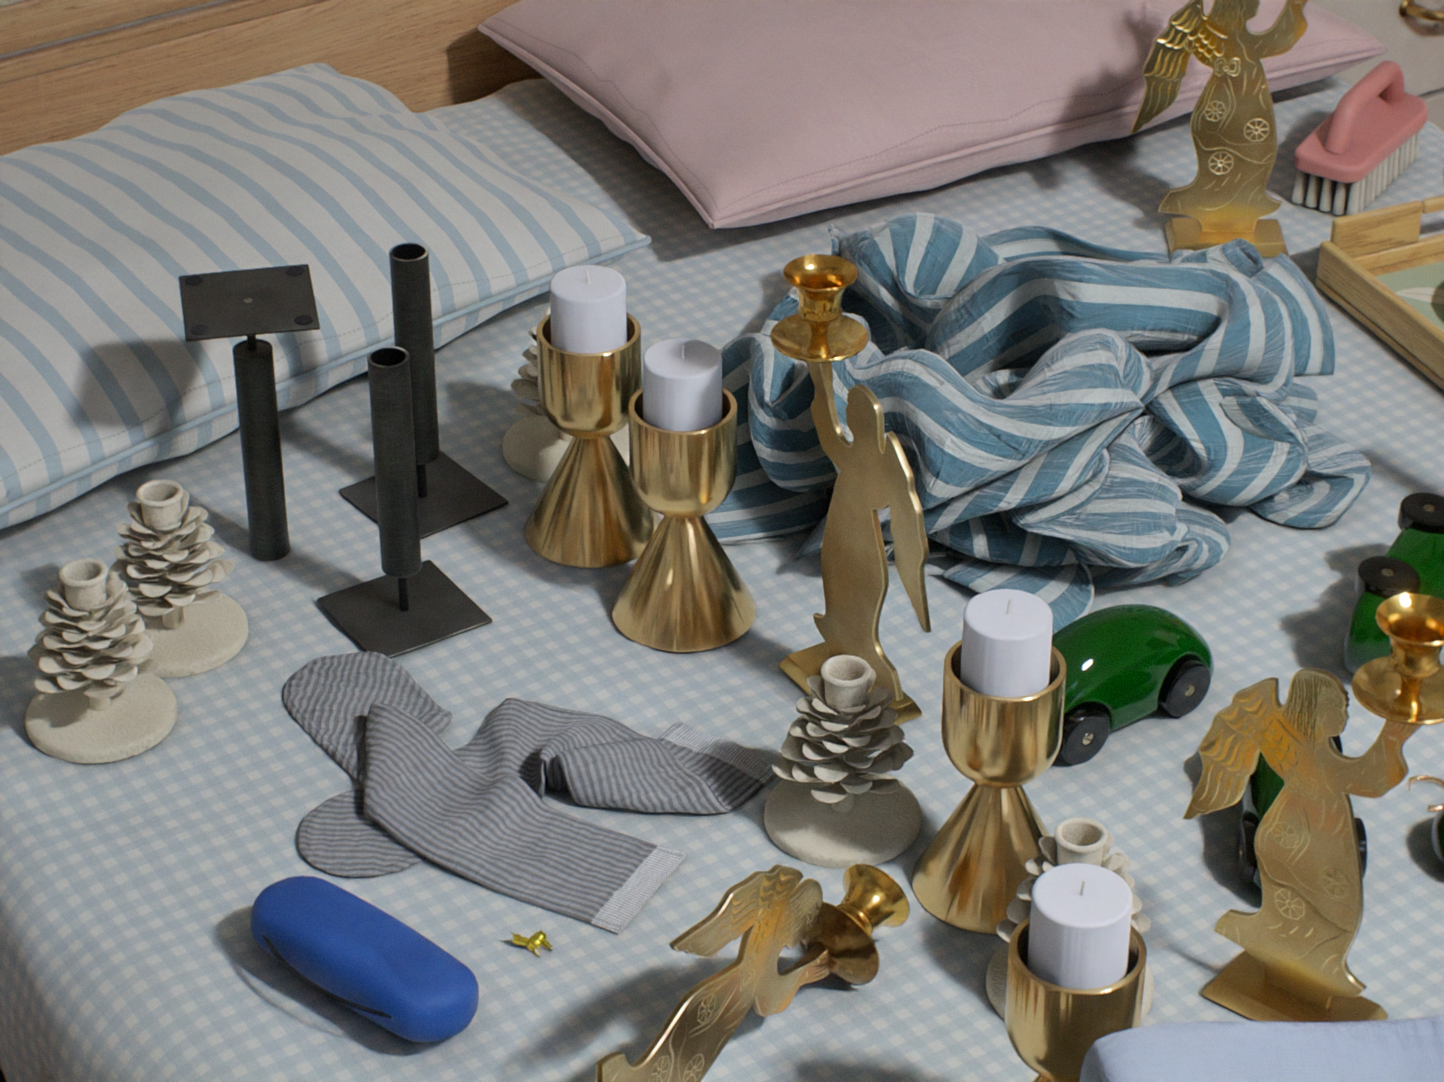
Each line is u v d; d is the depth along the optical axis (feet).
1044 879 5.514
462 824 6.619
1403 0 10.793
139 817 6.712
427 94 9.637
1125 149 9.194
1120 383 7.244
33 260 7.795
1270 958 6.189
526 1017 6.193
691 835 6.654
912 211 8.880
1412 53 10.942
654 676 7.099
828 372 6.732
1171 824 6.674
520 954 6.347
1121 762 6.838
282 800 6.748
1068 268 7.468
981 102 8.776
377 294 7.918
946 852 6.426
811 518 7.567
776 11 8.966
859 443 6.686
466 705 7.020
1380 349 8.277
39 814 6.715
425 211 8.122
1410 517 7.176
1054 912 5.443
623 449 7.813
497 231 8.173
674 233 8.785
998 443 7.105
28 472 7.343
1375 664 5.768
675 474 6.967
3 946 6.551
